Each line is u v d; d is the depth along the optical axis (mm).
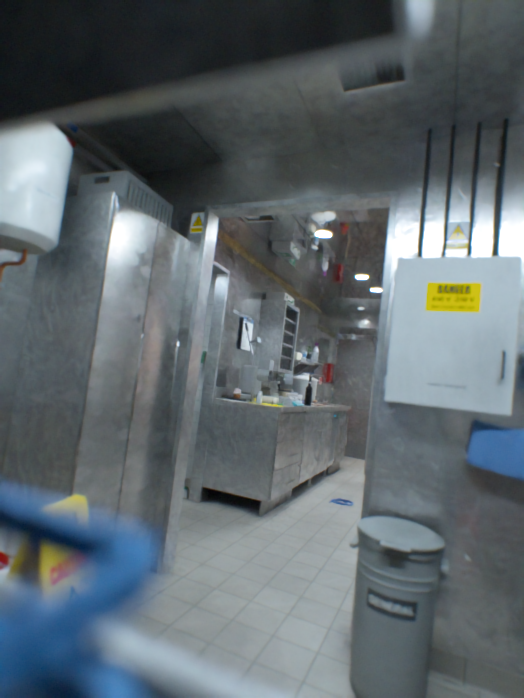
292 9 334
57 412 1836
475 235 1803
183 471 2325
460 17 1383
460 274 1677
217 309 3731
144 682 241
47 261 1981
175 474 2255
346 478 5301
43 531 246
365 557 1523
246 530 3023
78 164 2188
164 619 1816
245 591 2141
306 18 328
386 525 1581
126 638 320
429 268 1727
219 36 361
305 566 2528
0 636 136
